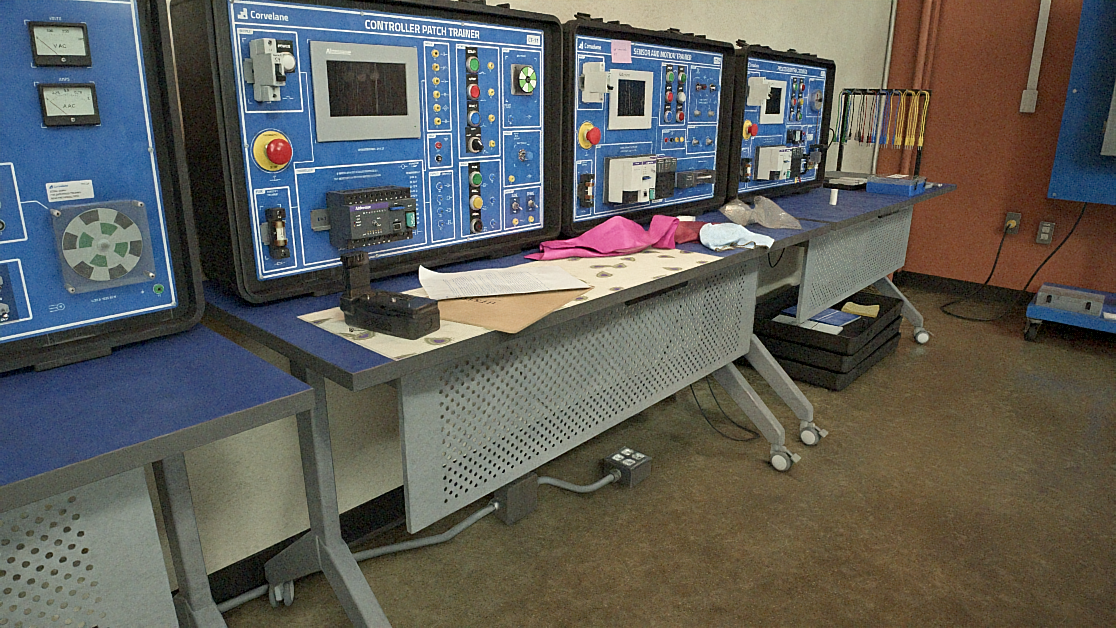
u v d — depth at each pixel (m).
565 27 1.438
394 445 1.715
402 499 1.768
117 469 0.626
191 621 1.007
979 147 3.728
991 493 1.918
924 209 4.000
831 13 3.132
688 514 1.825
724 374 2.101
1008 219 3.668
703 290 1.684
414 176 1.235
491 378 1.183
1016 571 1.583
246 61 0.963
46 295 0.798
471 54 1.271
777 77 2.217
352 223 1.077
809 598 1.507
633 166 1.585
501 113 1.359
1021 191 3.634
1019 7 3.447
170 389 0.757
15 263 0.767
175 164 0.864
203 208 1.060
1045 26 3.372
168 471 0.927
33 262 0.781
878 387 2.660
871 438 2.248
